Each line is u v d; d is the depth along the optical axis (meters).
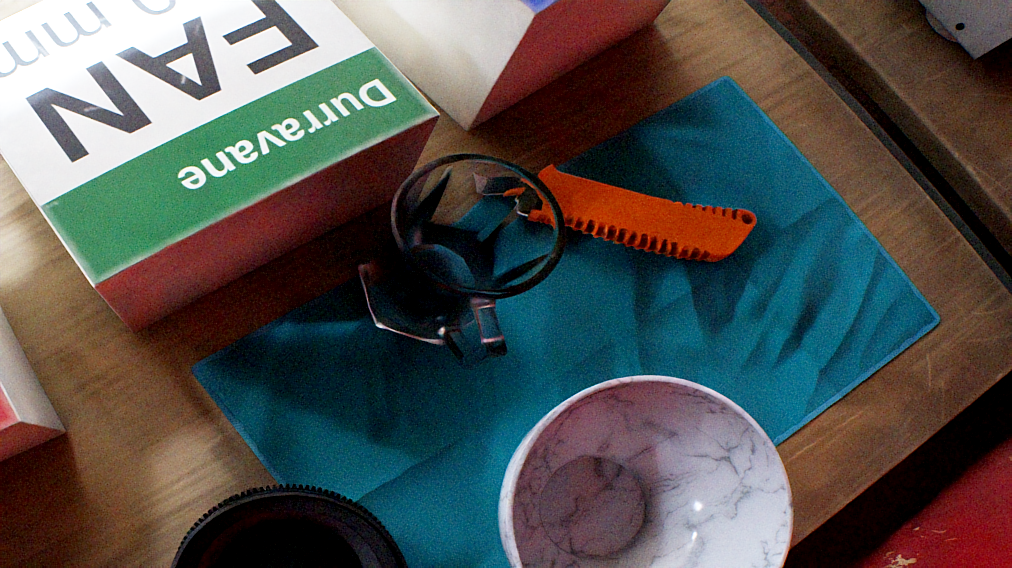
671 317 0.357
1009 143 0.379
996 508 0.326
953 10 0.366
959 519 0.339
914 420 0.348
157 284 0.304
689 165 0.373
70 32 0.289
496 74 0.318
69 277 0.363
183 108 0.282
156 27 0.289
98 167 0.277
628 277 0.361
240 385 0.352
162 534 0.340
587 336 0.355
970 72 0.388
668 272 0.362
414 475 0.343
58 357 0.356
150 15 0.290
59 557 0.338
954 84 0.386
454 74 0.345
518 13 0.275
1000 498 0.331
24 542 0.340
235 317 0.359
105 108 0.282
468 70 0.333
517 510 0.318
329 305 0.359
